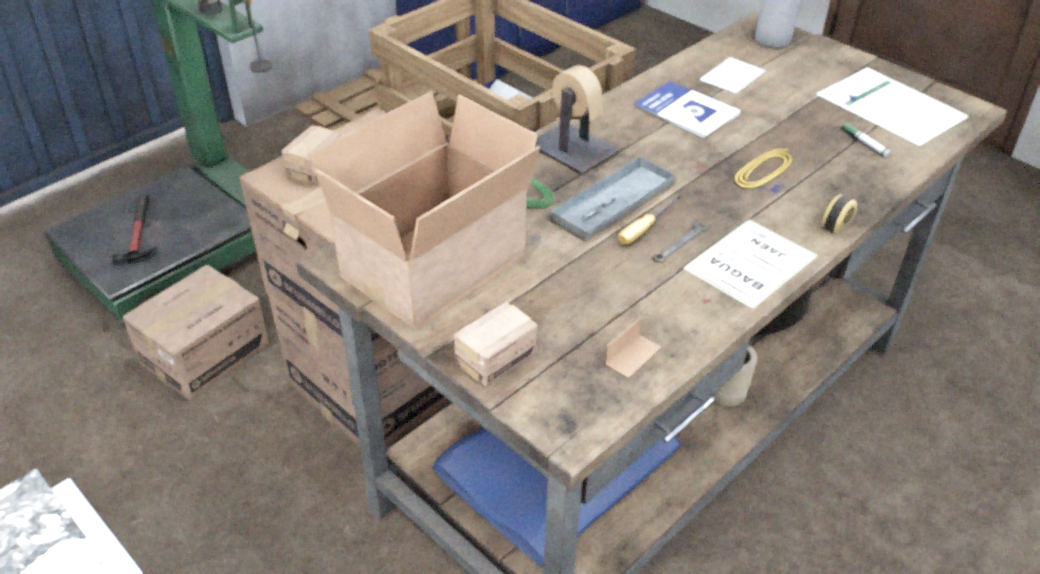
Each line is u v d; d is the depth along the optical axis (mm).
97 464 2602
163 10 2972
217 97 3793
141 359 2850
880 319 2752
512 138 1818
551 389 1669
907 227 2259
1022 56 3508
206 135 3289
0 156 3326
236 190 3263
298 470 2591
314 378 2635
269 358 2901
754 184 2120
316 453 2634
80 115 3483
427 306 1768
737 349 1945
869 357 2915
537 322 1794
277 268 2427
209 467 2597
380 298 1812
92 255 3020
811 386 2559
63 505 1448
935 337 2980
